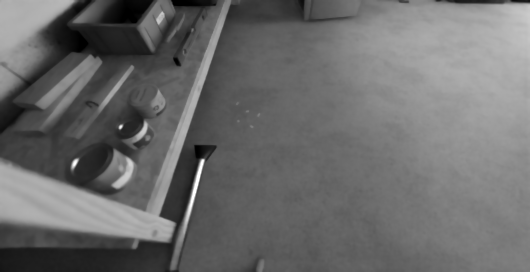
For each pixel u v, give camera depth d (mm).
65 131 722
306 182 853
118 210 464
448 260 706
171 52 1006
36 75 834
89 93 831
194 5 1280
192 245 708
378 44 1467
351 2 1569
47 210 319
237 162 896
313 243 723
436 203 819
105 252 689
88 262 671
